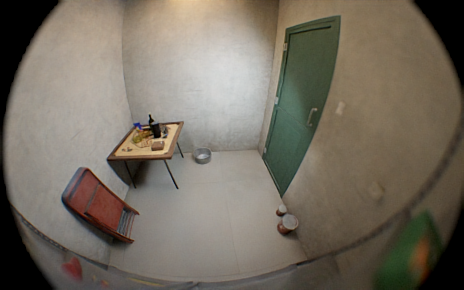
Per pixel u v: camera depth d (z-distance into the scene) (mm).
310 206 1015
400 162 297
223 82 1609
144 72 1273
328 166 838
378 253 105
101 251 539
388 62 251
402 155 287
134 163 1674
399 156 305
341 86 635
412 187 208
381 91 362
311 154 1035
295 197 1265
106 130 1031
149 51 1119
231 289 372
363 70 432
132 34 877
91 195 628
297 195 1231
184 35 1112
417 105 168
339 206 694
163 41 1091
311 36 749
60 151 387
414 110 192
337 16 395
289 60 1173
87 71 547
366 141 516
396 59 195
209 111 1832
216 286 646
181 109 1727
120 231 837
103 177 941
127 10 589
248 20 1102
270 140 1906
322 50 702
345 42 465
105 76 843
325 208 829
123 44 917
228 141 2213
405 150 269
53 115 284
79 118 596
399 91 252
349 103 604
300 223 1129
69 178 463
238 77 1597
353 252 452
